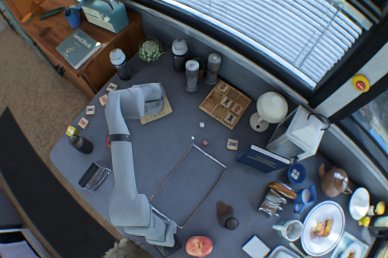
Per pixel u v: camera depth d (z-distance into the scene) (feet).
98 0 2.470
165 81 3.092
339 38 1.320
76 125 2.885
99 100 3.005
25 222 4.520
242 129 2.873
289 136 2.135
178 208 2.558
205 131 2.863
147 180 2.663
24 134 5.372
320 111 2.161
